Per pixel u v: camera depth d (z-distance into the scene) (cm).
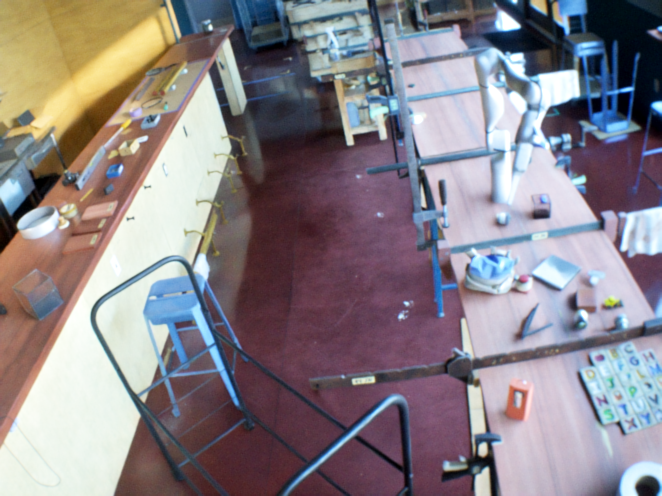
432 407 271.5
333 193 491.6
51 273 288.3
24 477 216.4
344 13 704.1
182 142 485.3
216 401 324.2
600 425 125.3
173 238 431.1
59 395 255.3
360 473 251.9
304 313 369.7
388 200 455.7
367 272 385.9
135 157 395.4
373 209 451.2
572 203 212.0
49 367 252.4
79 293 270.2
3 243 582.3
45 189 598.8
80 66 766.6
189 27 1220.8
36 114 600.9
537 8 718.6
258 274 422.6
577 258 184.3
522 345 161.6
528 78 167.5
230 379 275.0
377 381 169.9
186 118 505.7
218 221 508.1
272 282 409.2
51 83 723.8
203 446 296.6
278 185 533.5
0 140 549.7
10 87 632.8
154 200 407.4
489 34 745.8
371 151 538.2
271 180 546.3
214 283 429.0
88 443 269.8
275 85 791.3
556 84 319.7
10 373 224.1
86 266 284.3
